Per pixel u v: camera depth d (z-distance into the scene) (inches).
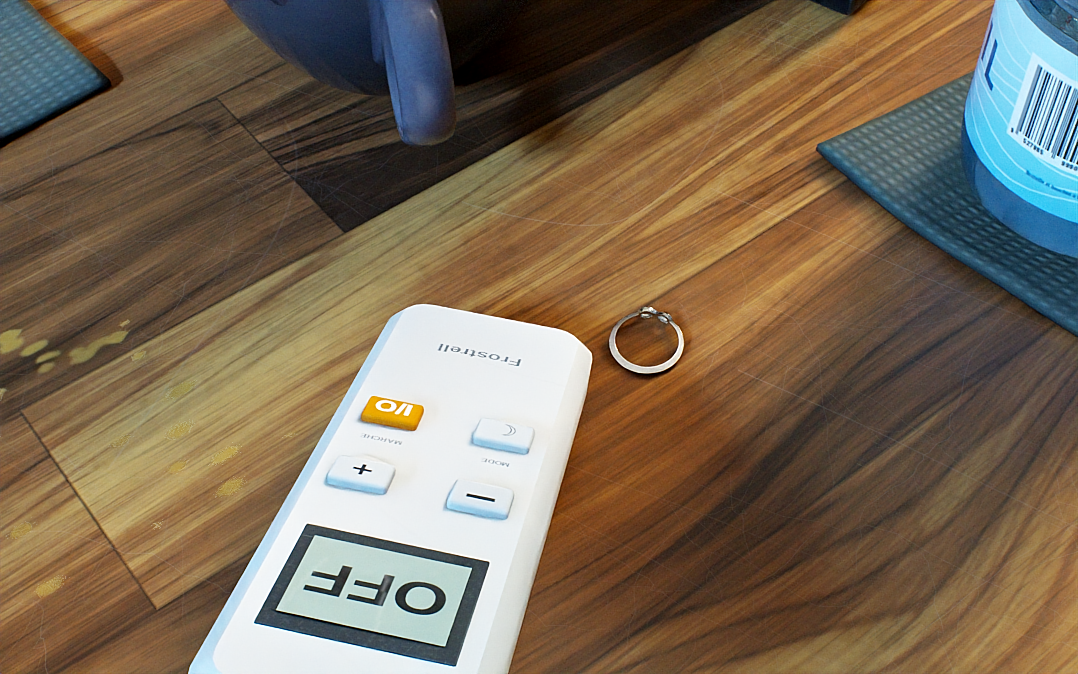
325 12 16.07
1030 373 15.51
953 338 15.82
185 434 15.14
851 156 17.37
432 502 12.12
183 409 15.34
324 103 18.28
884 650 13.52
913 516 14.42
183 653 13.58
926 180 17.12
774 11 19.30
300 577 11.02
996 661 13.44
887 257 16.56
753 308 16.11
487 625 10.85
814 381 15.47
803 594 13.89
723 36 18.99
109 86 18.47
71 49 18.67
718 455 14.90
